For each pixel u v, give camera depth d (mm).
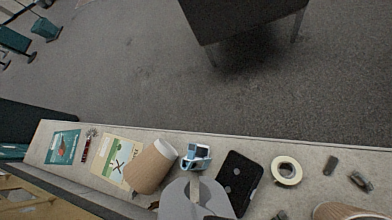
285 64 1054
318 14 1075
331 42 981
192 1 720
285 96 987
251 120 1023
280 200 284
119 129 512
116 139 499
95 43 2280
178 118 1259
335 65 930
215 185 161
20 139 1349
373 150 257
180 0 713
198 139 388
